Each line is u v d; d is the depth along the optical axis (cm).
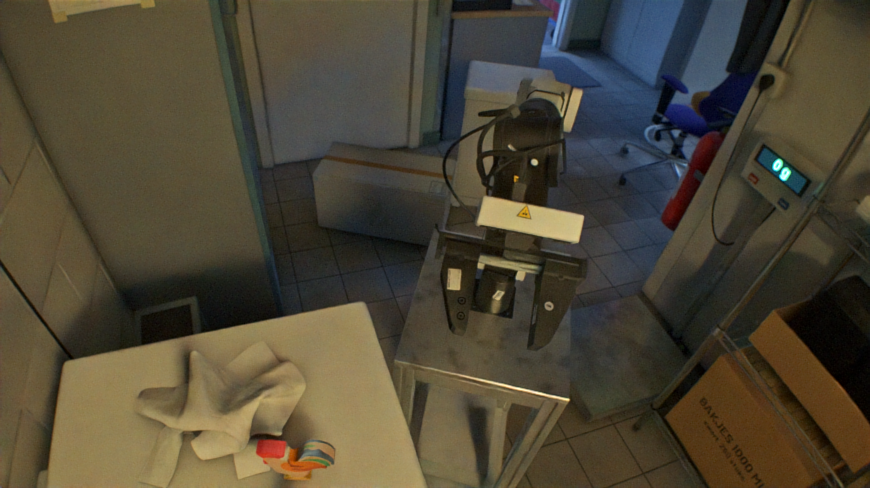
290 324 87.0
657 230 246.0
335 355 82.9
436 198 208.8
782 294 147.8
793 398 119.0
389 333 194.3
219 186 130.0
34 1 84.3
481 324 94.0
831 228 89.7
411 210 216.7
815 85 121.6
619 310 196.7
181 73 105.4
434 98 269.9
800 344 106.8
